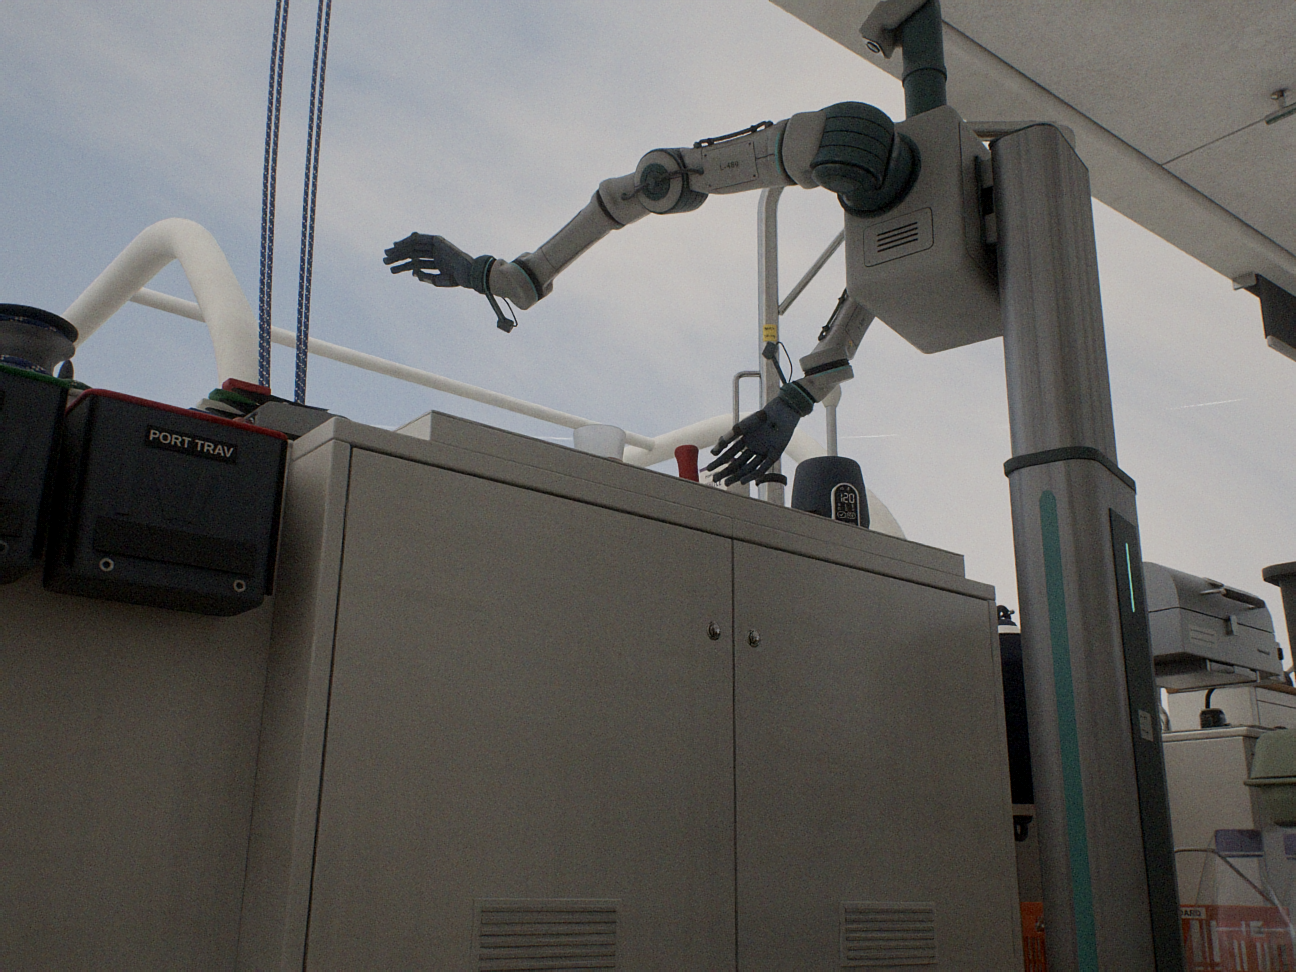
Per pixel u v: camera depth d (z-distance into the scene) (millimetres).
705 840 1704
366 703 1432
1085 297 1617
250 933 1383
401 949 1394
